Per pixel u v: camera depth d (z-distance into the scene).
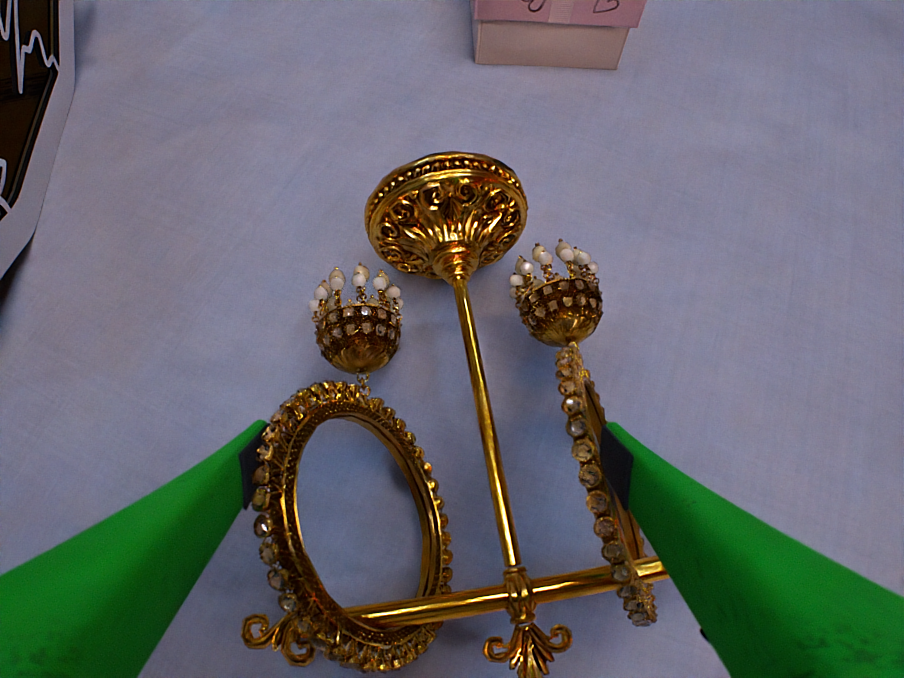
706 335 0.234
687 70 0.311
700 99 0.300
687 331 0.234
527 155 0.273
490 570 0.189
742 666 0.078
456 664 0.175
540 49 0.295
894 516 0.202
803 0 0.359
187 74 0.291
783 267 0.252
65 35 0.272
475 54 0.299
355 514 0.195
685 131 0.288
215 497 0.115
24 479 0.193
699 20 0.335
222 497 0.119
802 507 0.203
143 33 0.306
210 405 0.210
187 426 0.206
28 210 0.236
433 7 0.325
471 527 0.195
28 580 0.072
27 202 0.236
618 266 0.247
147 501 0.101
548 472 0.205
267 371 0.217
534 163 0.271
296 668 0.172
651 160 0.277
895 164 0.289
